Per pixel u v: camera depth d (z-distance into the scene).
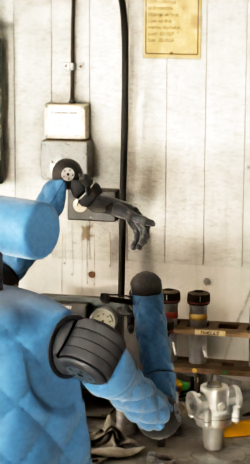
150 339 2.910
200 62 3.487
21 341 2.543
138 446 3.138
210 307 3.601
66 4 3.534
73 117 3.532
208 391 3.124
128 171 3.580
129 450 3.107
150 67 3.517
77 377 2.595
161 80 3.517
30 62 3.582
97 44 3.535
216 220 3.553
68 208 3.585
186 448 3.173
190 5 3.462
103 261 3.640
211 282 3.588
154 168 3.563
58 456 2.632
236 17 3.447
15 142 3.632
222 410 3.116
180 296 3.613
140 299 2.950
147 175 3.571
